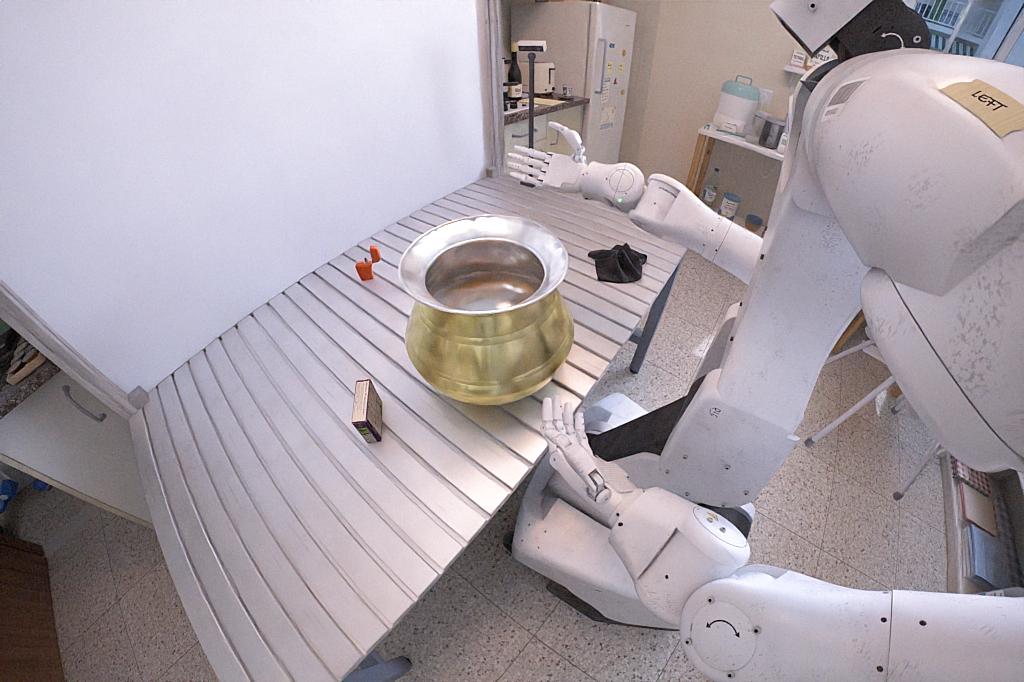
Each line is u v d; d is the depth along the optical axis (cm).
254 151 62.9
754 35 138.8
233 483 50.0
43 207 32.8
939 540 81.8
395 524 47.6
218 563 40.5
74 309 43.2
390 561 43.7
